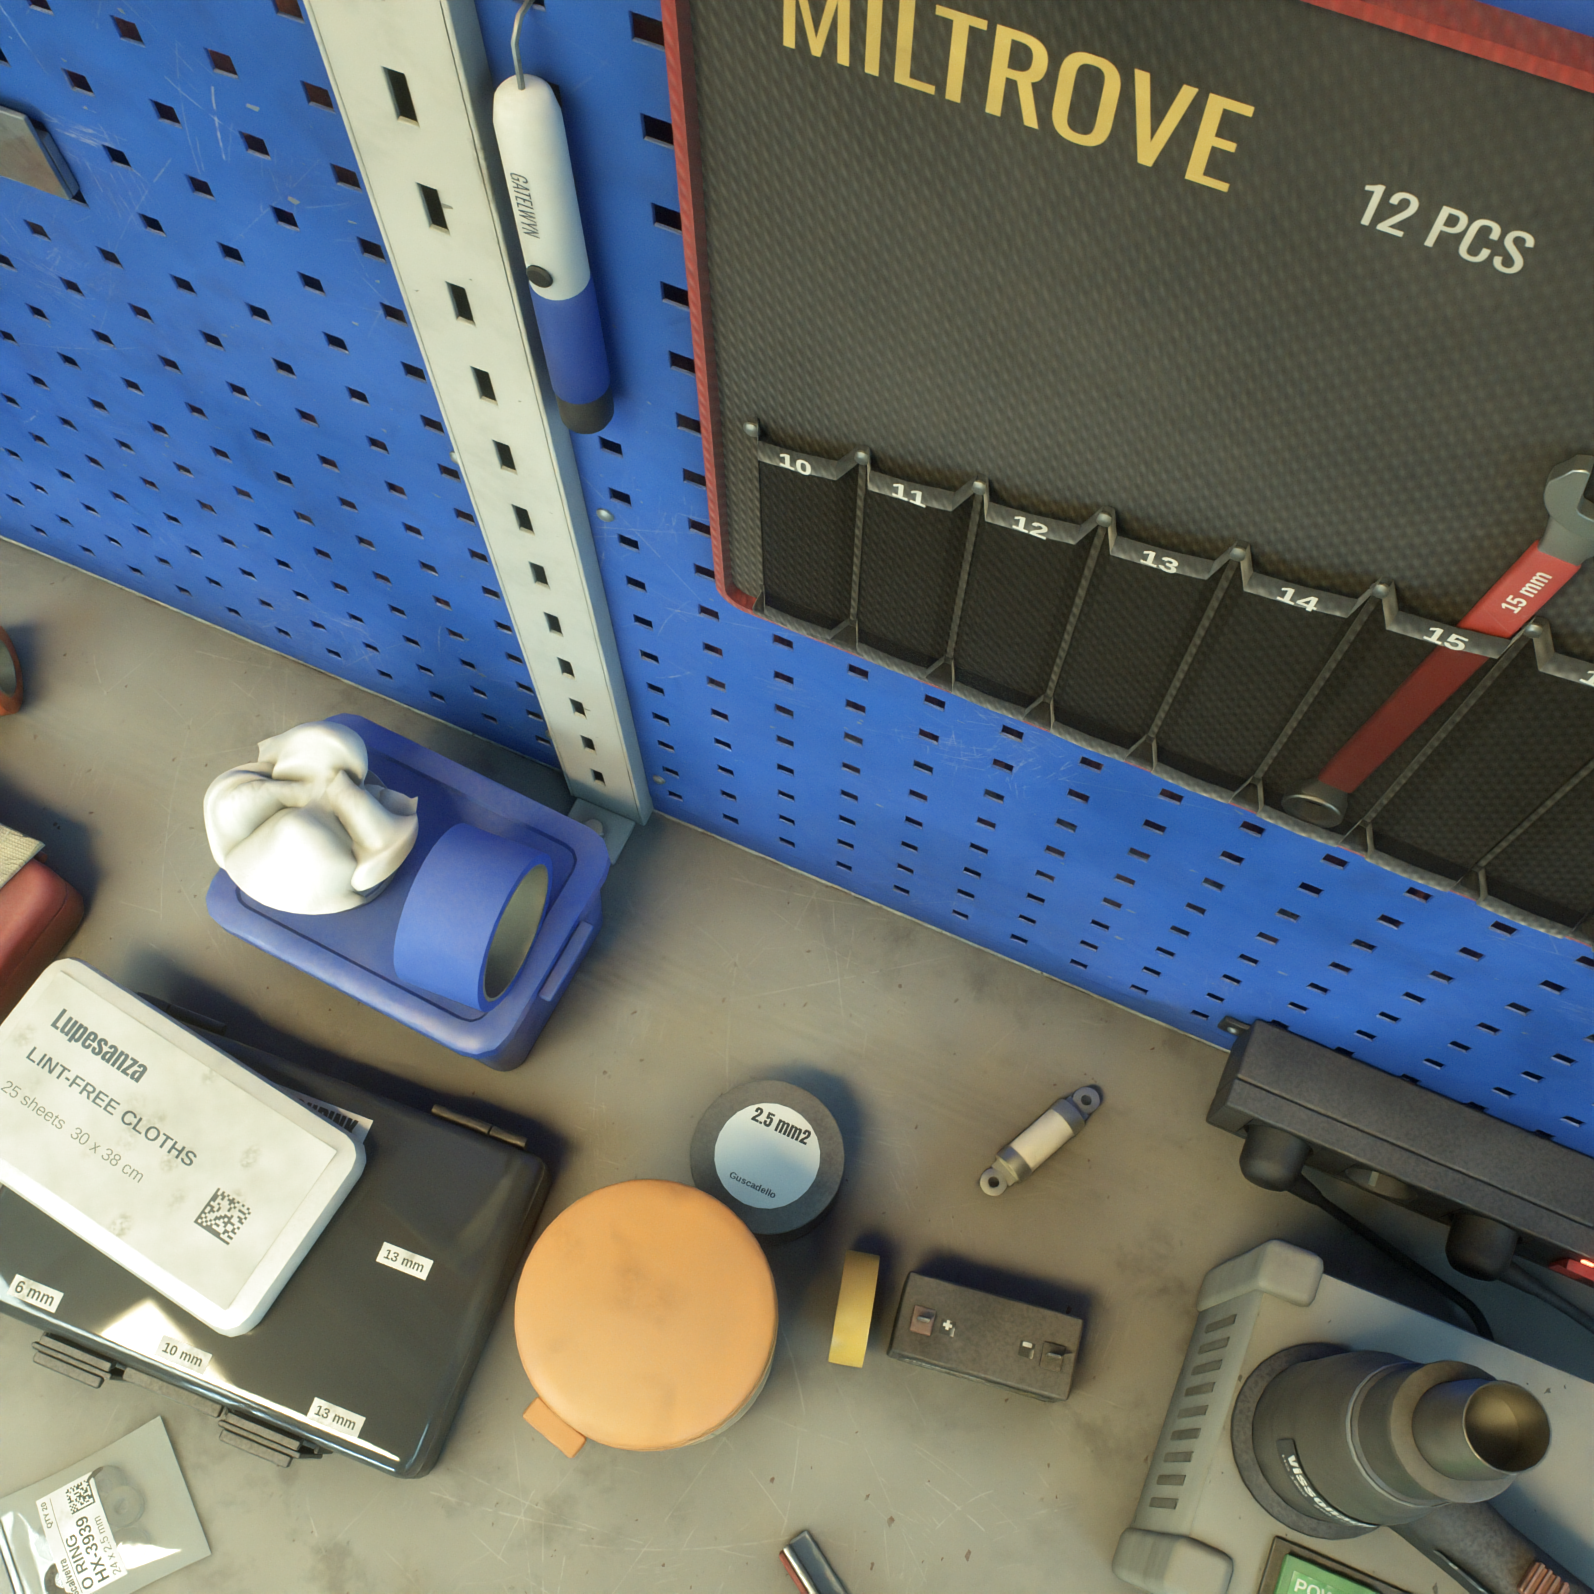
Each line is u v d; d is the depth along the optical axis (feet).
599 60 1.584
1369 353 1.481
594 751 3.260
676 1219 2.672
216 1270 2.943
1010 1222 3.223
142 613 3.734
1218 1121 3.150
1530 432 1.480
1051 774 2.554
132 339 2.577
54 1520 3.014
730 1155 3.111
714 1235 2.663
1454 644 1.734
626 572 2.564
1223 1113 3.092
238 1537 3.032
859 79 1.449
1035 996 3.387
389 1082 3.337
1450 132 1.244
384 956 3.042
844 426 1.937
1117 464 1.781
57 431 3.064
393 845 2.864
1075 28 1.305
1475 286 1.364
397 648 3.326
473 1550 3.020
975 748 2.588
